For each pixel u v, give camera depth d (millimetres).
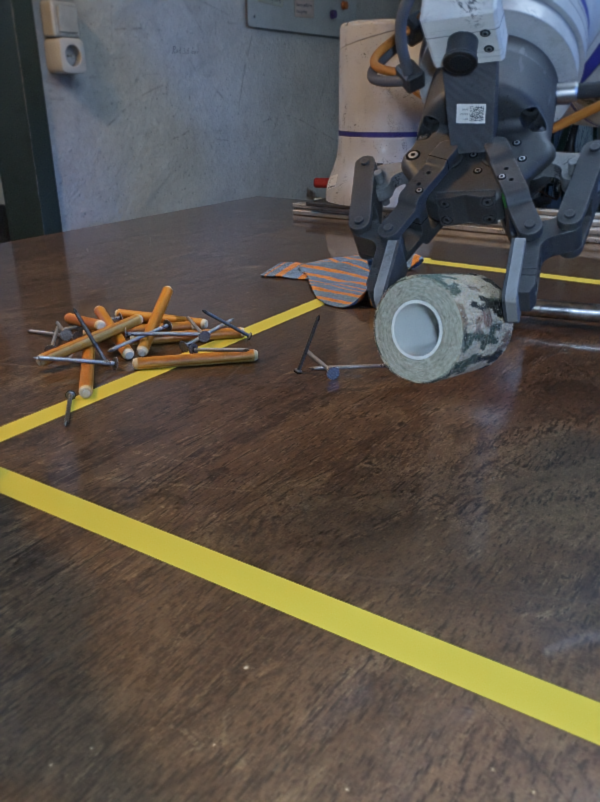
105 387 541
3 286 831
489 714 255
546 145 384
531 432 467
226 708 258
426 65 443
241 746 243
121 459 435
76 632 295
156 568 334
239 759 238
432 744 243
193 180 1919
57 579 327
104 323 613
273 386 543
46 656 282
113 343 638
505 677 271
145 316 690
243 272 892
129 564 337
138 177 1754
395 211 390
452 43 348
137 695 264
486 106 377
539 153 382
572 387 538
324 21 2252
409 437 461
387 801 224
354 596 315
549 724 251
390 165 423
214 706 259
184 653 283
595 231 1050
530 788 228
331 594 316
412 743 244
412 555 343
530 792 226
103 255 990
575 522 369
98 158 1641
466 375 562
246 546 350
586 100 509
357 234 395
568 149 3425
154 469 423
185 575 329
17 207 1567
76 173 1599
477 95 376
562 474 415
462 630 295
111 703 260
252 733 248
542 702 260
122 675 273
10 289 818
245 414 495
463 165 395
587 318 662
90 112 1597
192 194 1927
